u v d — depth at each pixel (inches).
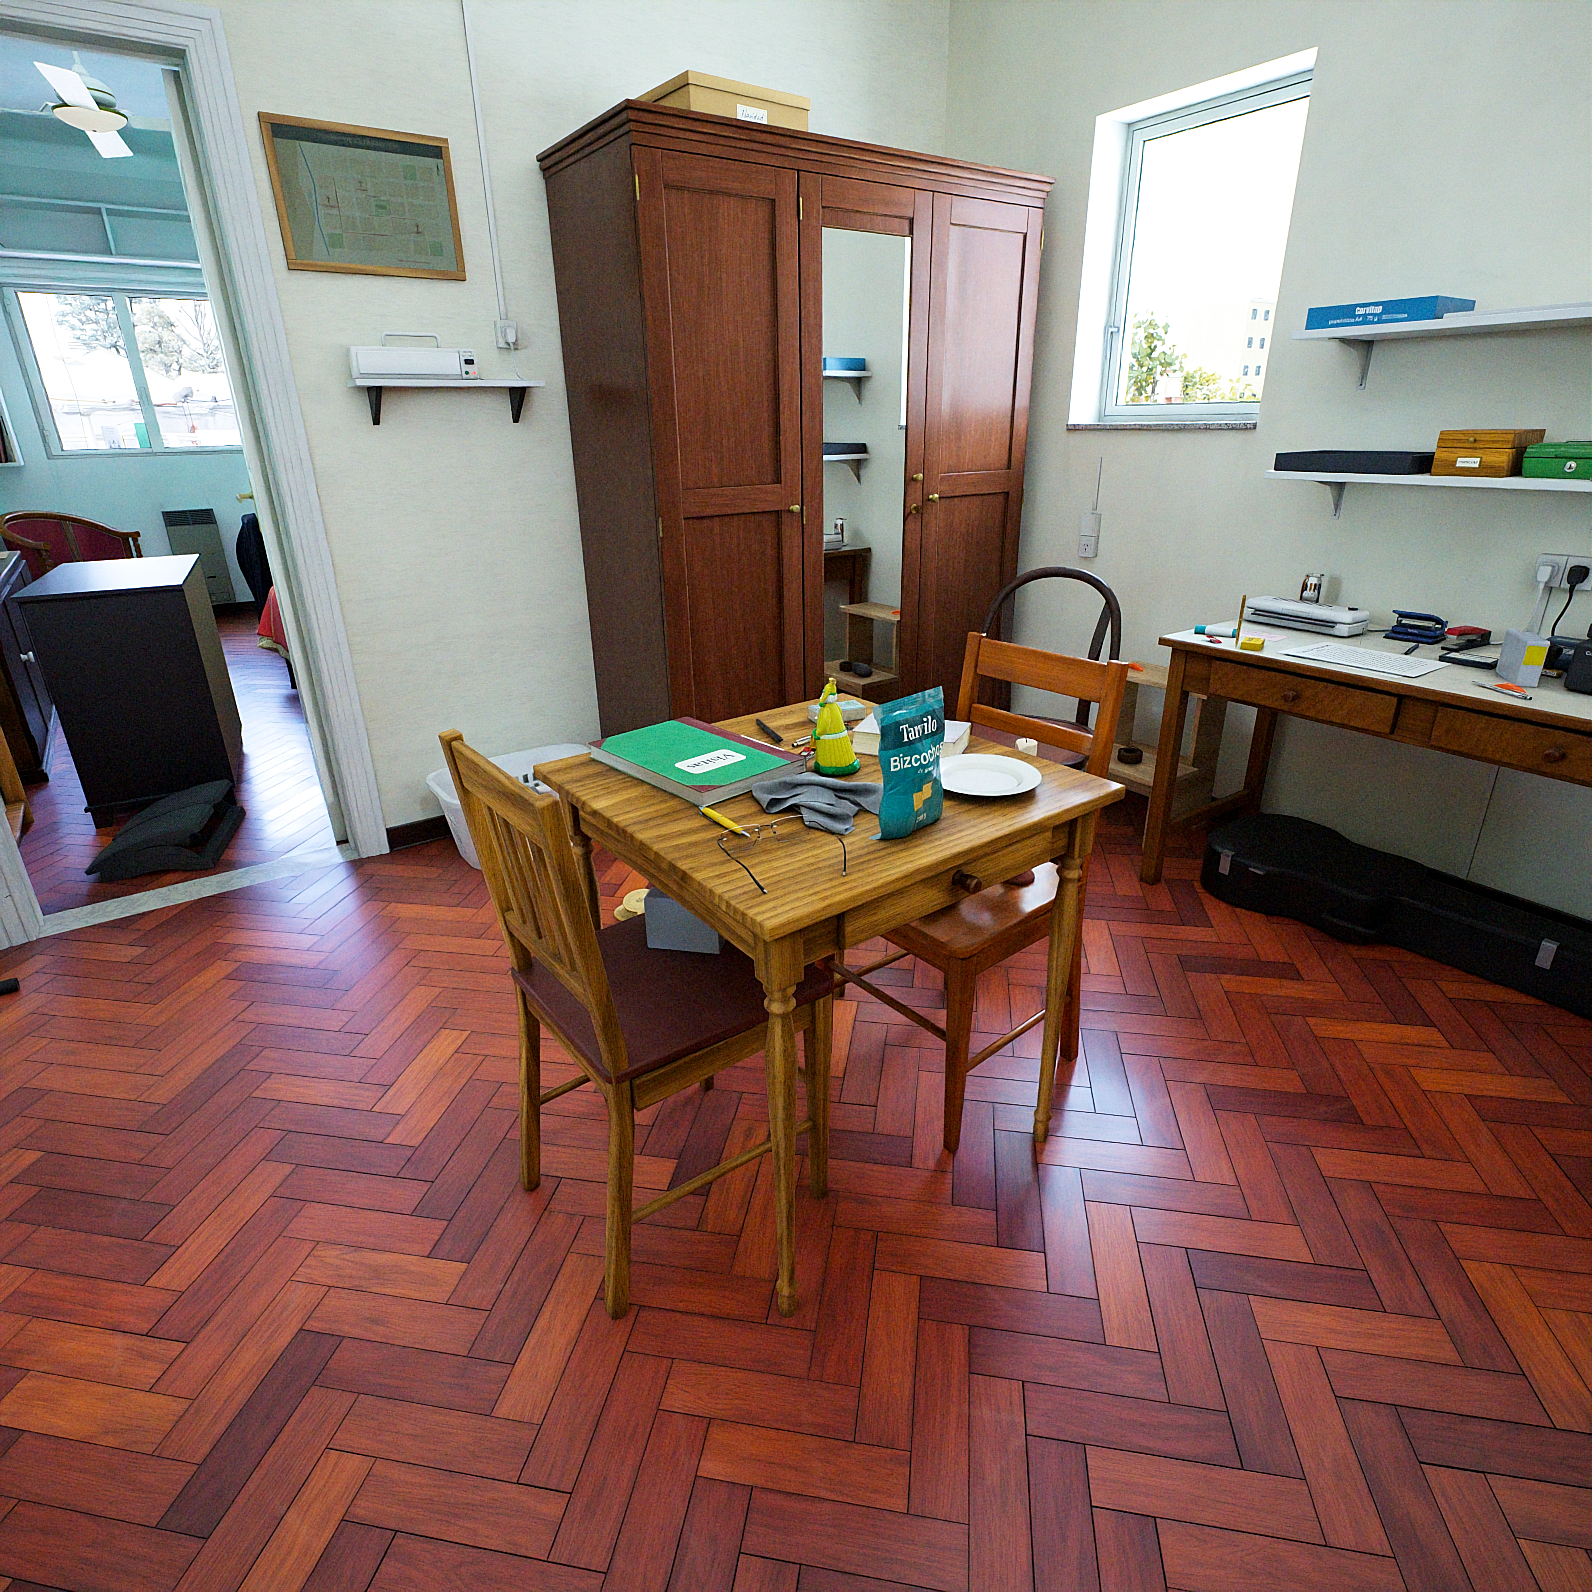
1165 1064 77.97
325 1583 43.96
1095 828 69.73
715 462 104.45
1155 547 122.52
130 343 244.60
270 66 89.87
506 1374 53.49
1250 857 100.70
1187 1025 82.88
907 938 66.78
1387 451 97.20
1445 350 91.57
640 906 100.94
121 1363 54.50
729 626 112.06
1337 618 95.85
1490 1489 46.95
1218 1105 73.25
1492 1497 46.60
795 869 48.66
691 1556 44.76
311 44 91.13
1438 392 92.84
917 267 111.65
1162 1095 74.44
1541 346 85.49
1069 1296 57.62
